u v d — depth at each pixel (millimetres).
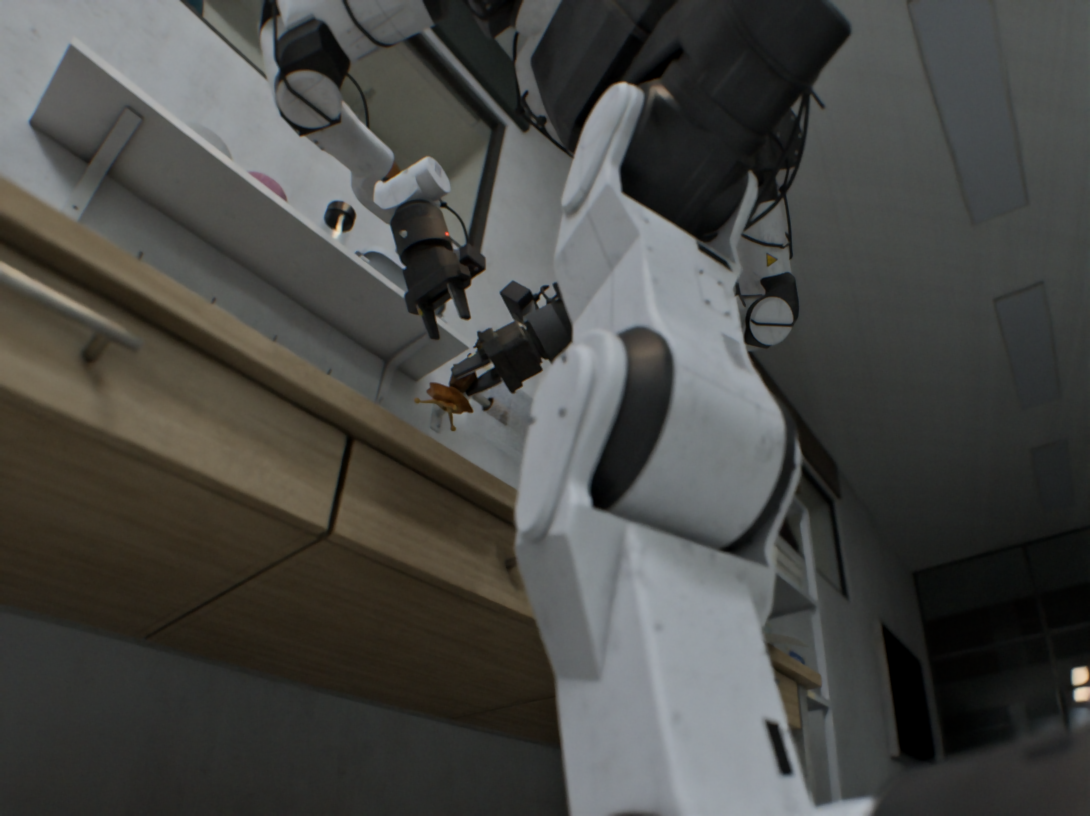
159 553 579
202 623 742
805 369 4253
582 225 575
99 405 416
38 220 387
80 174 1009
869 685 4622
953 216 3172
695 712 387
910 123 2709
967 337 3995
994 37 2343
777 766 405
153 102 956
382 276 1338
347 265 1283
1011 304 3702
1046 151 2815
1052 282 3565
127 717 919
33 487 465
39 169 959
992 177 2931
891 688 4864
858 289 3636
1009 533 6493
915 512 6039
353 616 746
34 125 963
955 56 2413
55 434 411
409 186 973
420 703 1104
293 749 1152
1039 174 2929
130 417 433
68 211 975
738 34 514
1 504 483
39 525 517
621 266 550
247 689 1102
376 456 634
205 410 485
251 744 1084
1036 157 2846
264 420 531
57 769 825
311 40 691
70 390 401
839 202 3102
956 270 3503
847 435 4931
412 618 761
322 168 1483
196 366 484
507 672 964
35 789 799
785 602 2634
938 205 3112
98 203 1024
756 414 485
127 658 938
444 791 1431
